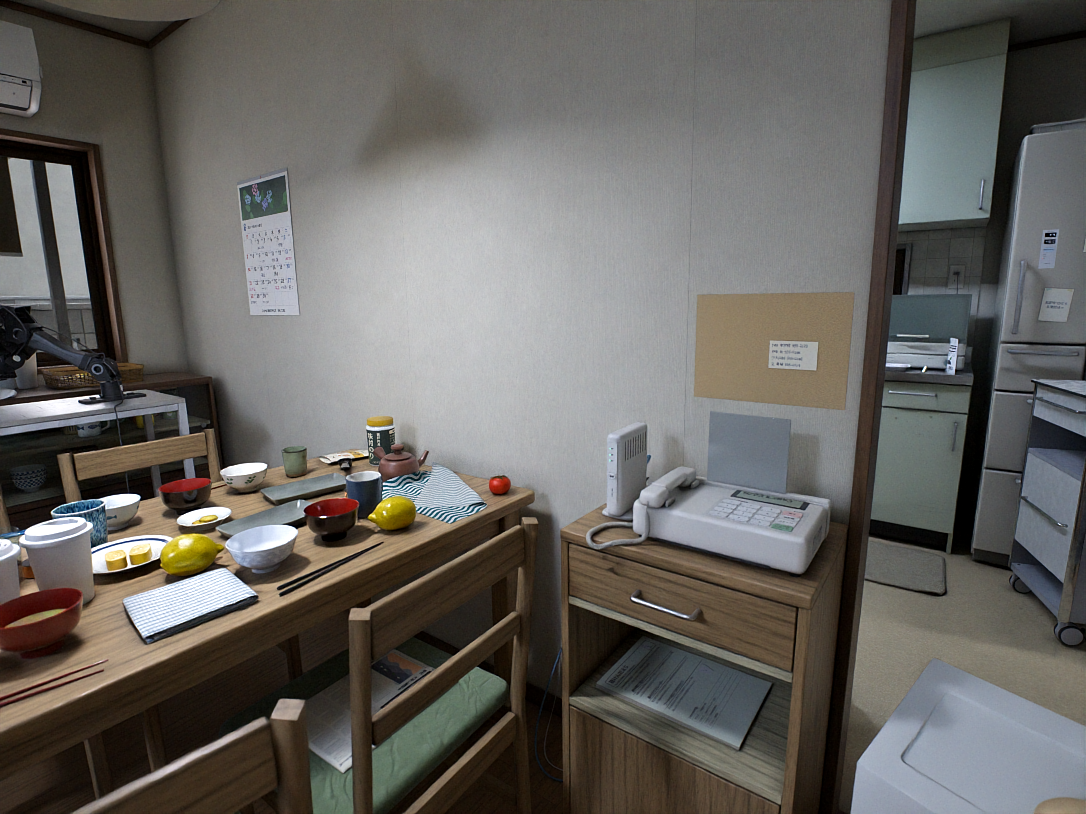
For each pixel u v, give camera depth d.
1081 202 2.097
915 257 2.995
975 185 2.518
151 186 2.579
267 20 1.946
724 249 1.138
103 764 1.298
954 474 2.524
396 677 1.125
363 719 0.732
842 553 1.040
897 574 2.400
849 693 1.196
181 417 1.990
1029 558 2.234
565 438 1.453
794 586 0.839
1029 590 2.222
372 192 1.752
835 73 0.975
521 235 1.436
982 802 0.695
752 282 1.116
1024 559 2.240
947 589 2.281
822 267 1.037
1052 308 2.195
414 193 1.642
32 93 2.065
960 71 2.484
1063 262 2.155
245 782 0.517
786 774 0.874
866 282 0.998
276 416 2.327
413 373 1.768
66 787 1.372
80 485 2.168
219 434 2.685
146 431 2.221
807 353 1.074
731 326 1.153
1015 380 2.301
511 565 0.975
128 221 2.521
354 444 2.021
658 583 0.959
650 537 1.024
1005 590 2.261
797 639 0.831
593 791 1.125
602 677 1.169
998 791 0.700
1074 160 2.089
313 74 1.838
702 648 0.929
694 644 0.936
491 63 1.408
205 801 0.492
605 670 1.206
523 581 1.023
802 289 1.063
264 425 2.402
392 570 1.163
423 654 1.212
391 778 0.891
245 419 2.499
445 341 1.660
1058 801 0.626
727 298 1.149
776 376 1.116
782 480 1.022
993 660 1.822
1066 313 2.172
